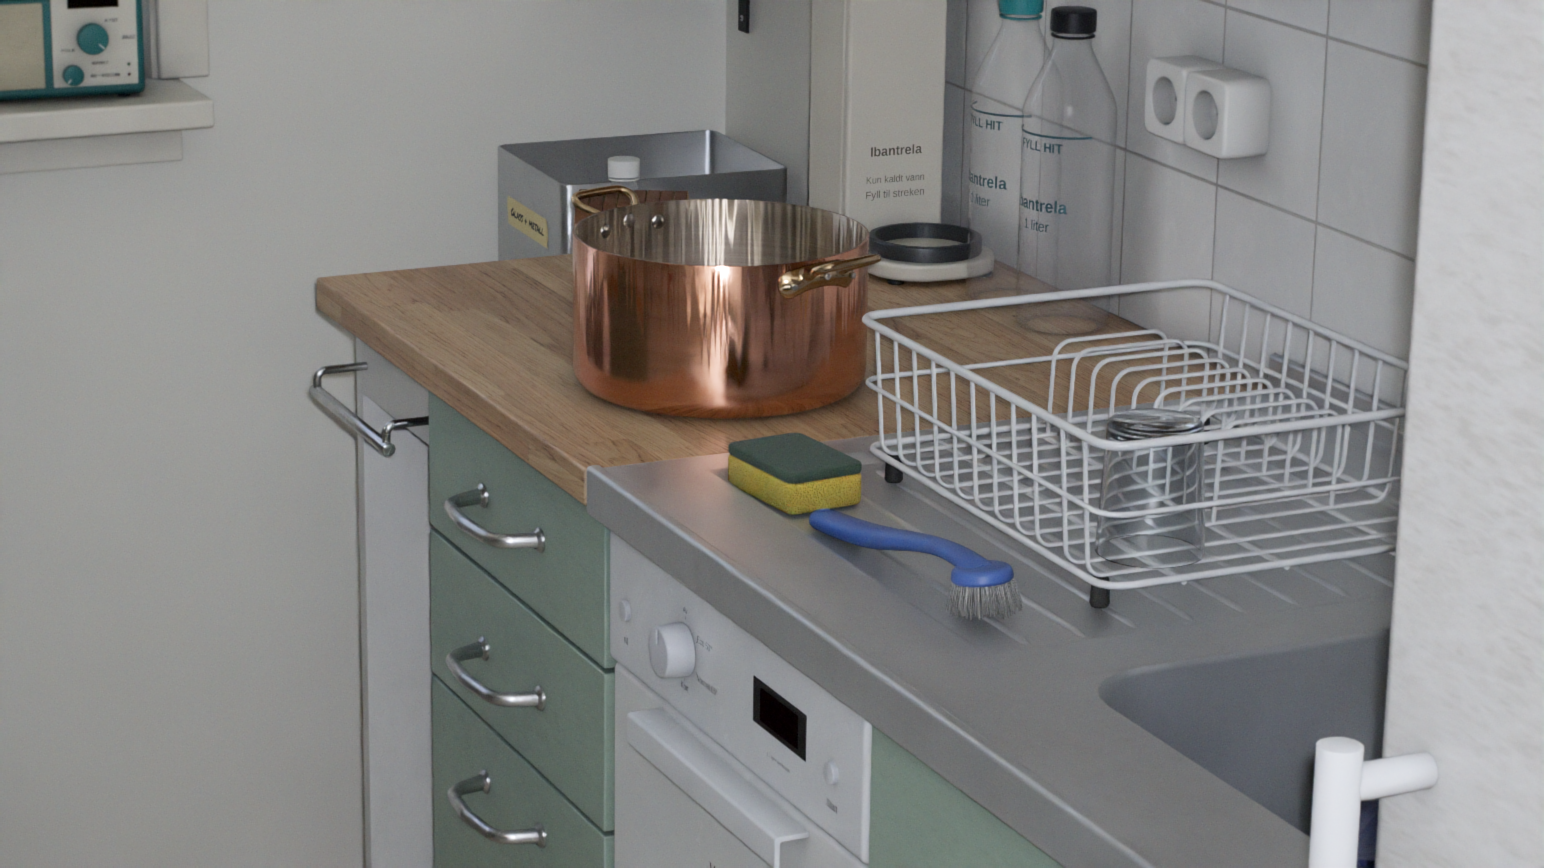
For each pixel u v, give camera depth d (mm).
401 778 3437
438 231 3834
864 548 2572
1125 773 2146
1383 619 2420
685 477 2707
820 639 2367
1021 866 2179
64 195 3650
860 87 3342
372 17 3740
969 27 3383
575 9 3834
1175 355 3066
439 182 3820
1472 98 1598
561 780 2890
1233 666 2353
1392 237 2791
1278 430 2436
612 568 2738
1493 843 1645
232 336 3767
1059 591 2487
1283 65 2904
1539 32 1549
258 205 3741
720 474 2716
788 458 2664
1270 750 2381
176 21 3639
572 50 3845
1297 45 2883
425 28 3768
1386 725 1716
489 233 3860
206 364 3763
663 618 2656
